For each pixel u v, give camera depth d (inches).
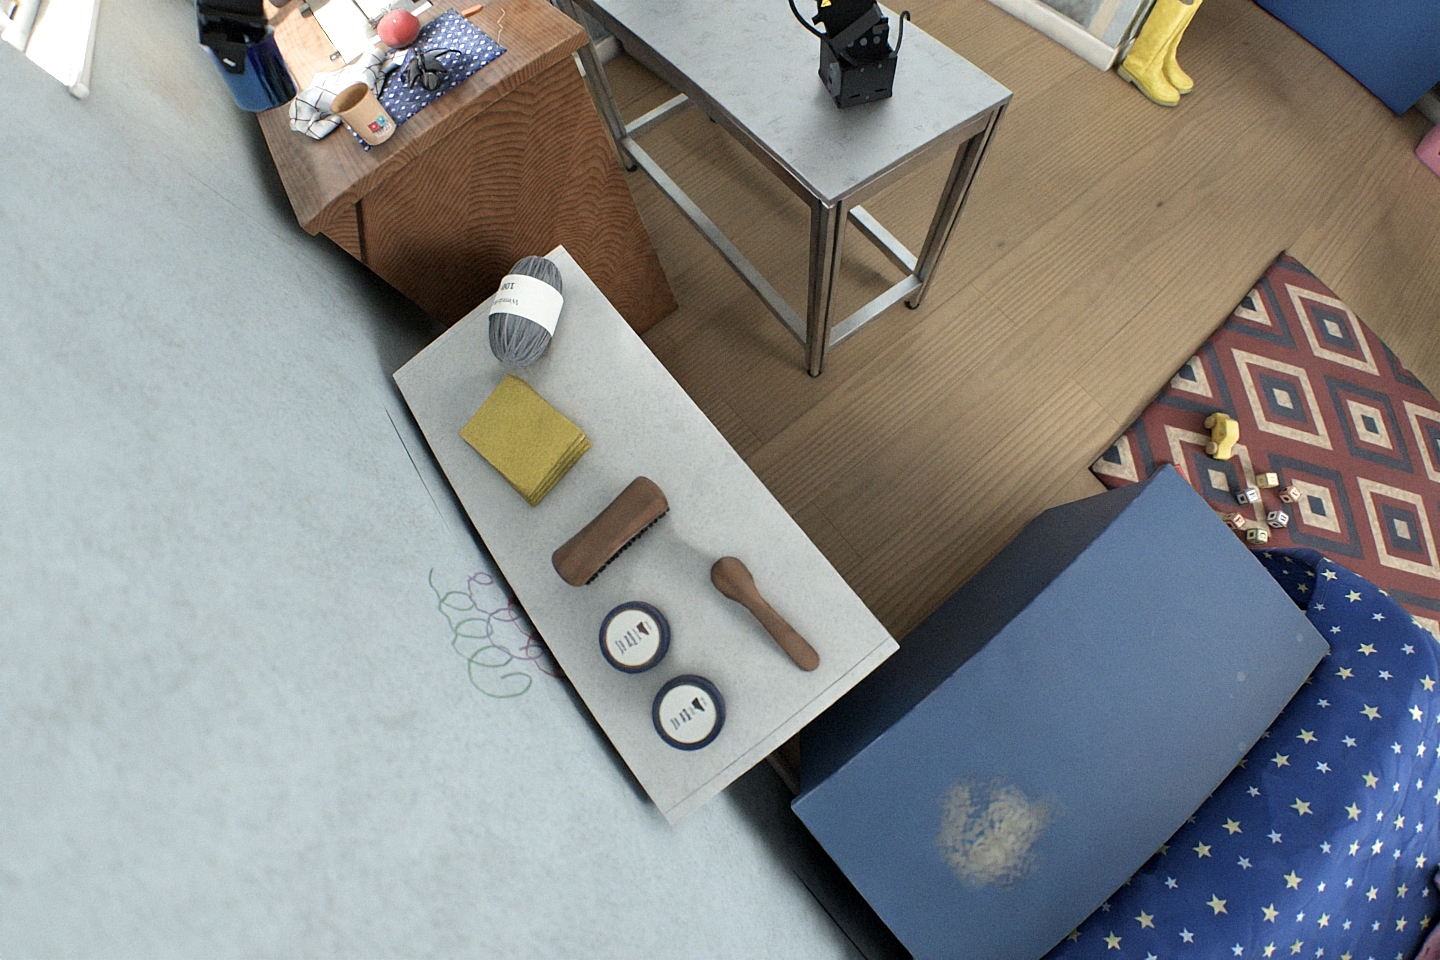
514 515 22.73
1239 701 22.45
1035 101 56.00
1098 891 20.97
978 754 23.52
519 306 22.04
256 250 21.19
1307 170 50.01
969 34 60.24
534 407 22.86
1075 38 56.44
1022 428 45.63
